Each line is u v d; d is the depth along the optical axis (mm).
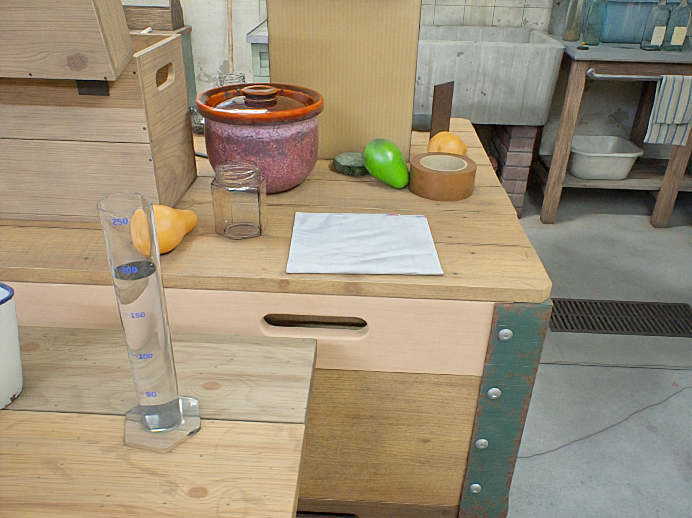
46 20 648
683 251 2692
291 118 892
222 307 774
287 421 613
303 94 1018
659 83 2469
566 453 1618
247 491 534
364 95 1081
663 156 3321
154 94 822
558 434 1680
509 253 820
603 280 2446
